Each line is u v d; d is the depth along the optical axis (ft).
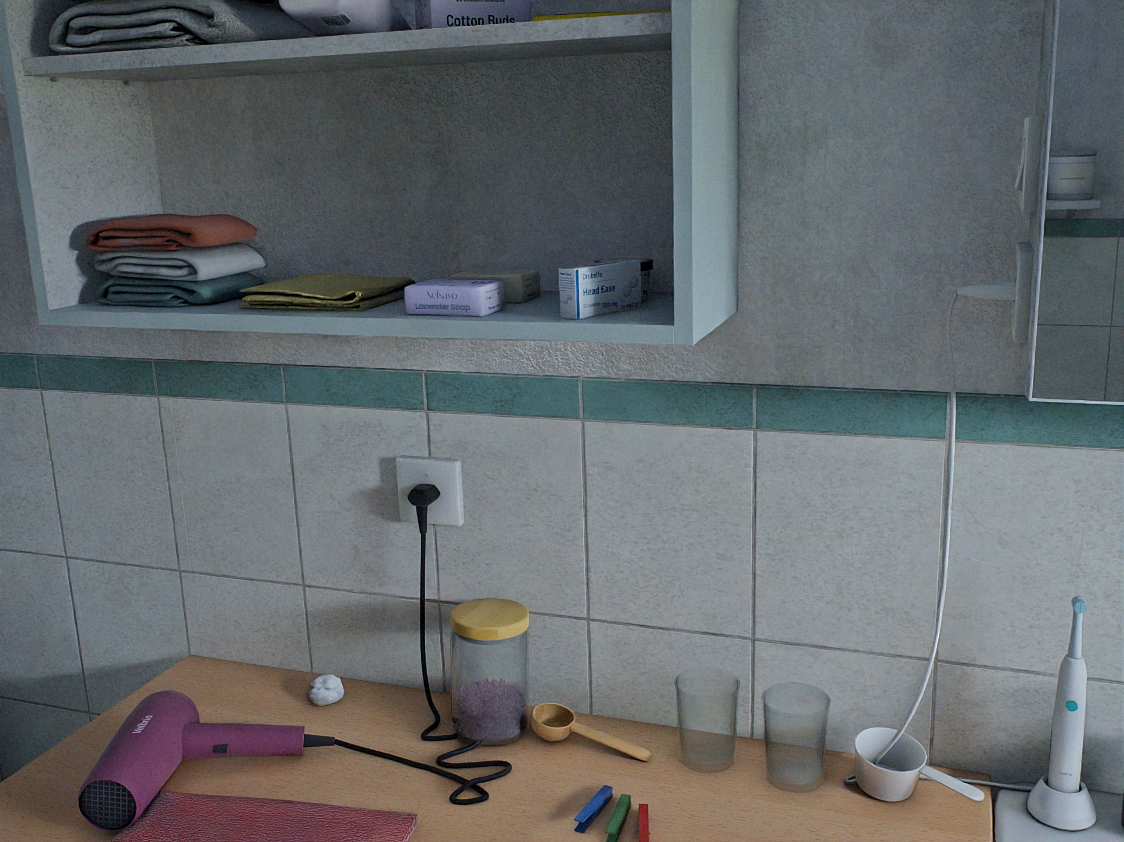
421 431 4.477
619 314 3.568
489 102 4.077
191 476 4.931
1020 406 3.676
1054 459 3.683
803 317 3.877
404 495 4.531
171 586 5.125
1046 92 3.043
